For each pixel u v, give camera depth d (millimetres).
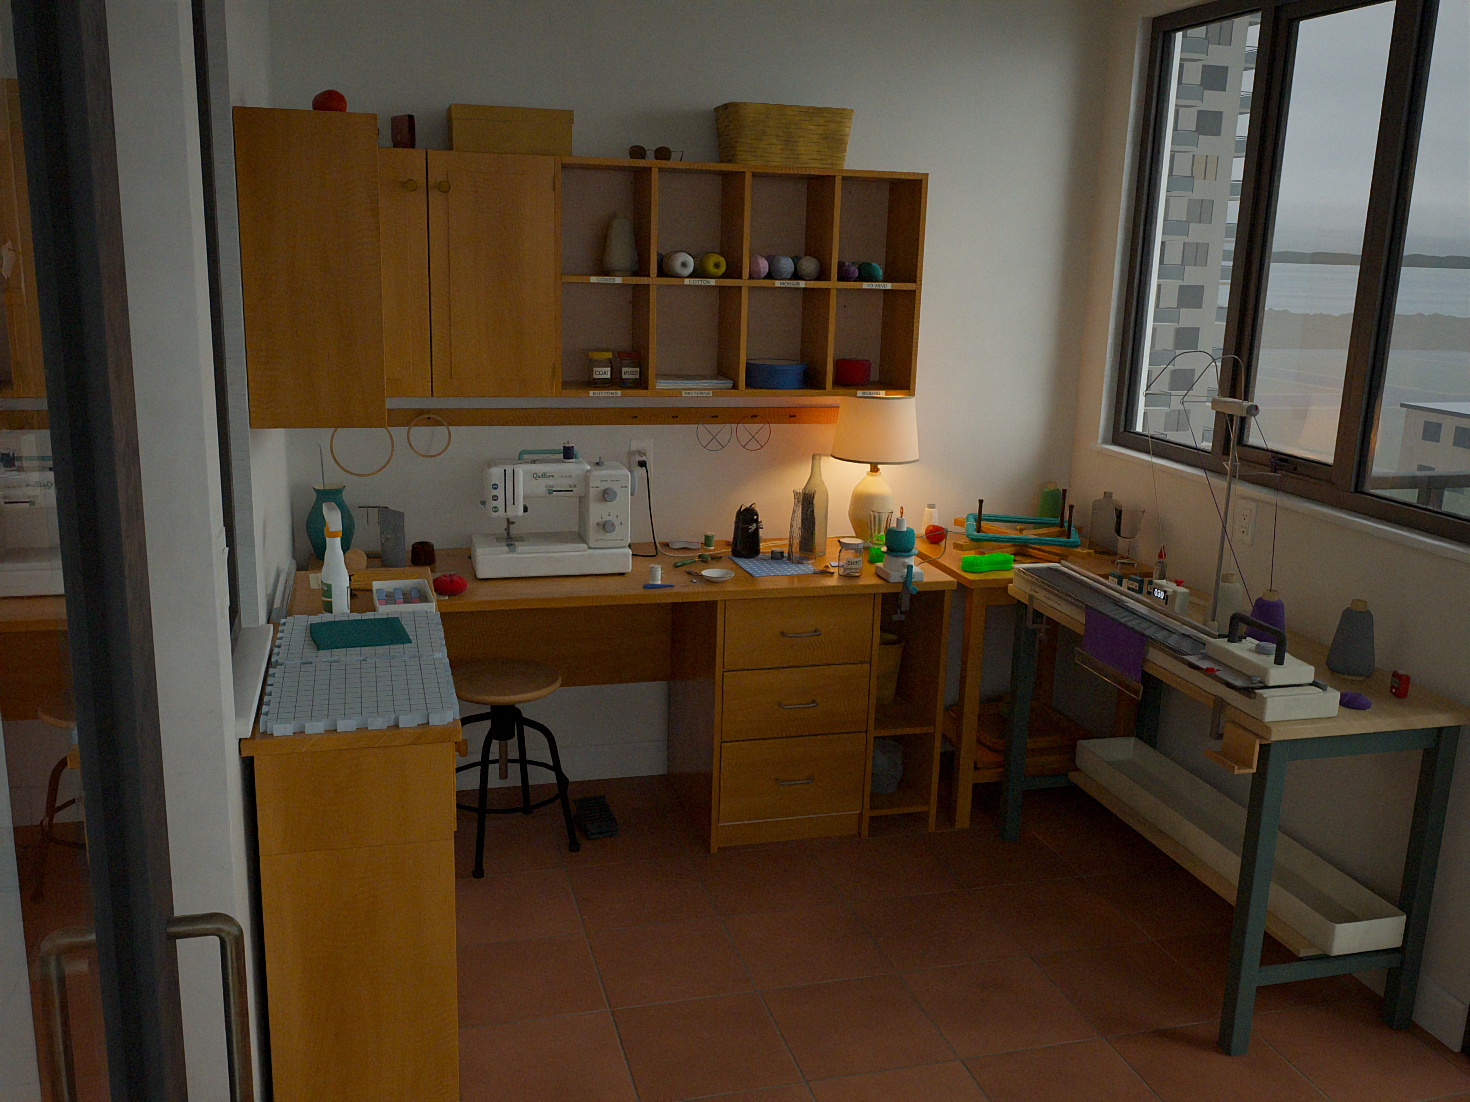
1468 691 2728
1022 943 3158
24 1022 778
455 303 3350
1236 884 3044
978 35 3835
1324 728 2576
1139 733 3760
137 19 1603
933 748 3694
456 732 2092
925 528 4048
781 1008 2859
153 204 1654
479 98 3508
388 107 3453
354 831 2090
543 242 3376
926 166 3884
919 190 3651
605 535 3467
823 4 3694
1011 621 4320
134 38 1607
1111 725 4062
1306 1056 2745
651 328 3523
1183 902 3383
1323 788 3157
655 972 2984
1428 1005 2843
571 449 3444
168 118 1637
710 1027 2782
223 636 1864
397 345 3335
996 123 3911
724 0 3620
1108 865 3574
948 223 3943
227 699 1886
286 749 2025
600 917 3218
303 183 2311
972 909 3313
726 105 3501
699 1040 2736
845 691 3572
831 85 3753
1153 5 3722
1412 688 2804
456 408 3667
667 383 3608
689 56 3629
